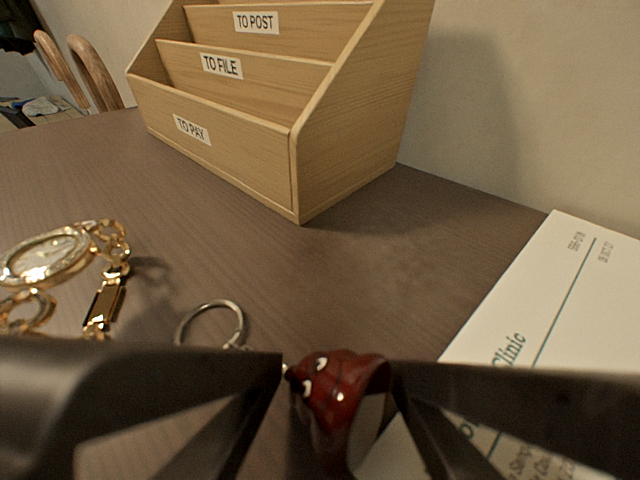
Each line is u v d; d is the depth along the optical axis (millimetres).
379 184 210
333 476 65
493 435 85
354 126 159
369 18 128
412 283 134
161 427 89
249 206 188
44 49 509
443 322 117
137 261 147
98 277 139
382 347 109
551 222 169
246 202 191
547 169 178
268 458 82
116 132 304
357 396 64
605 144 154
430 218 175
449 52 184
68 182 216
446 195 197
